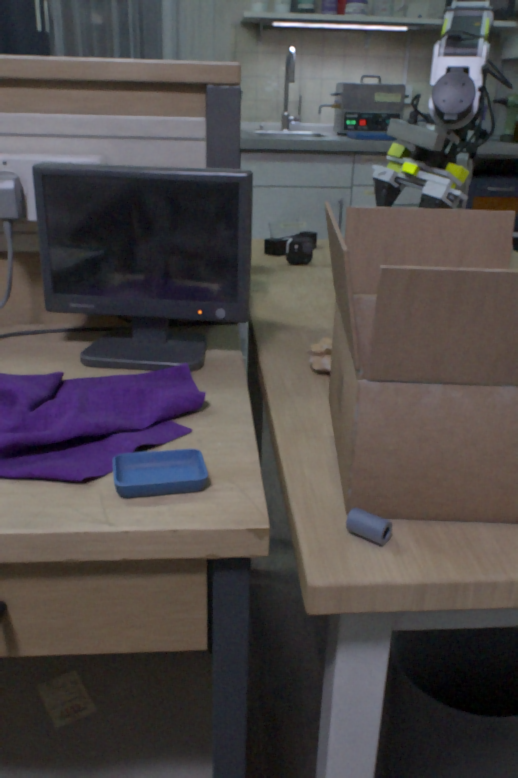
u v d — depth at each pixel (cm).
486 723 95.5
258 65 323.7
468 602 47.3
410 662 117.3
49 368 76.4
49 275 77.9
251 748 120.9
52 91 82.1
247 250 74.8
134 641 54.5
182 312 78.0
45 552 49.1
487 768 99.5
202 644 55.1
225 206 73.4
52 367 76.7
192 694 101.0
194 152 84.7
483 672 118.3
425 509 52.3
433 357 47.2
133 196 73.9
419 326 46.0
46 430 60.3
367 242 67.5
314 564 47.5
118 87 82.5
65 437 57.8
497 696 117.4
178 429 63.1
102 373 75.4
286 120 324.1
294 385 76.4
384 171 118.5
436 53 108.1
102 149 83.8
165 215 74.3
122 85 82.4
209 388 72.4
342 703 54.0
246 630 54.6
